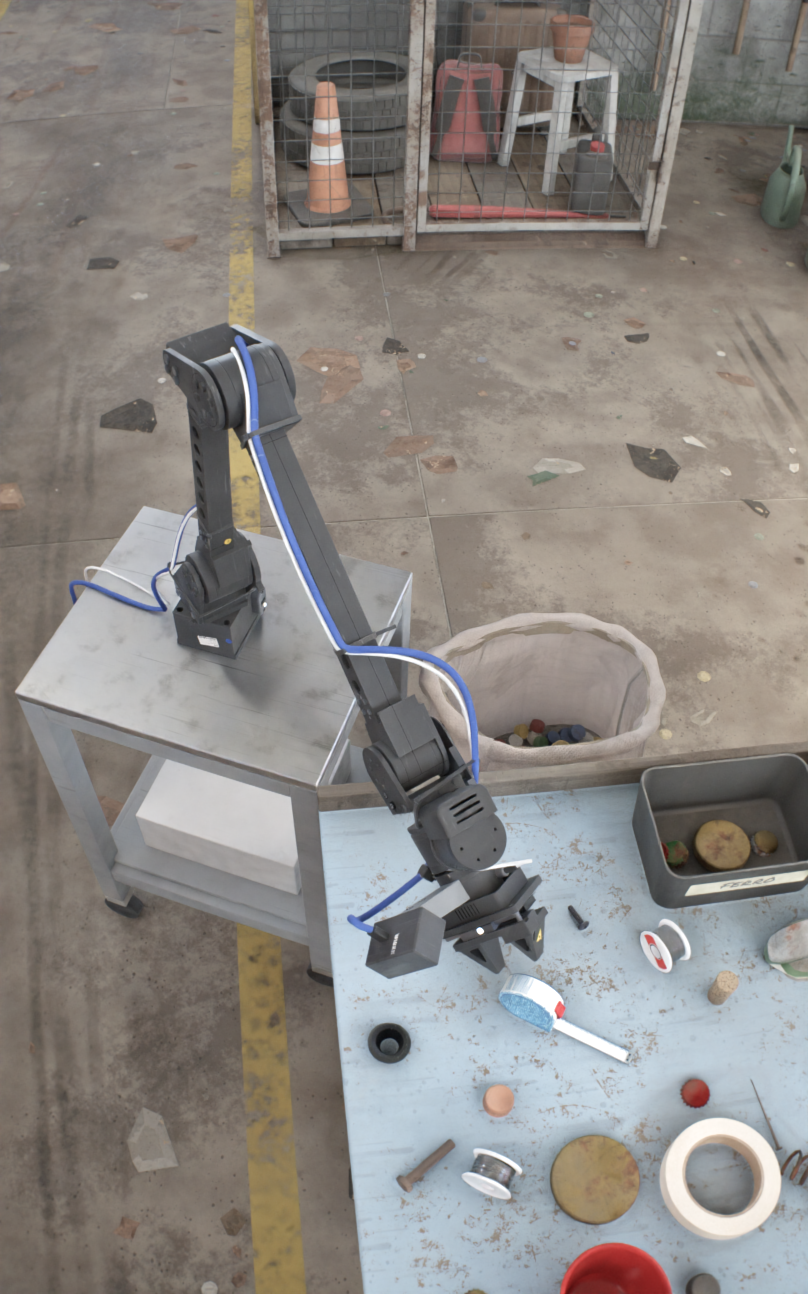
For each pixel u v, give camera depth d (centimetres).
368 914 100.1
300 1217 161.6
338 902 114.1
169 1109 172.1
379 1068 102.5
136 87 445.4
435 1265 90.5
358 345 313.1
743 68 417.4
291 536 96.8
